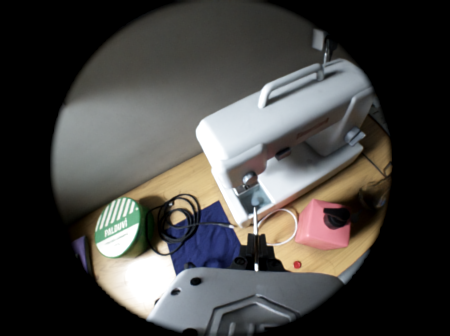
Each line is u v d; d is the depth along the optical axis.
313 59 0.471
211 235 0.417
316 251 0.335
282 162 0.390
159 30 0.269
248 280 0.075
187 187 0.521
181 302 0.063
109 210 0.457
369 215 0.337
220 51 0.351
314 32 0.382
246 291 0.067
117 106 0.346
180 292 0.072
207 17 0.283
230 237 0.403
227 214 0.439
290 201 0.392
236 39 0.342
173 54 0.316
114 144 0.415
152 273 0.396
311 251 0.338
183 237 0.417
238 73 0.415
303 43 0.411
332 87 0.226
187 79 0.373
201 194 0.494
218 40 0.330
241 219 0.341
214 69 0.381
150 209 0.510
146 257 0.424
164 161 0.549
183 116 0.447
